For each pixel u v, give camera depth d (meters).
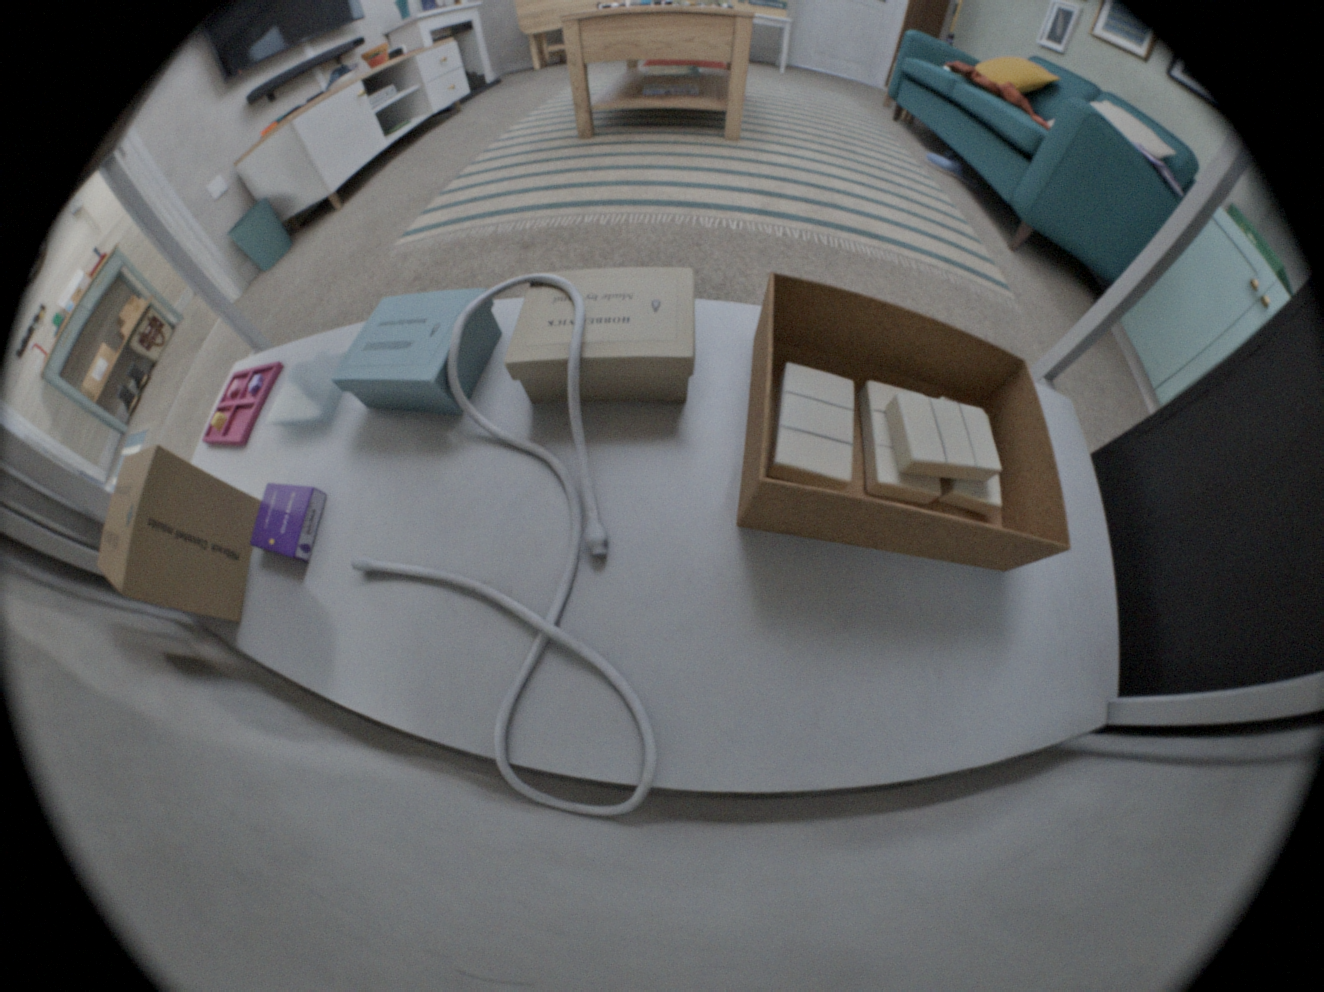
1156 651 0.199
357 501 0.265
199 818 0.051
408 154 0.935
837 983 0.069
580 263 0.590
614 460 0.274
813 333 0.283
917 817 0.210
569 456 0.275
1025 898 0.078
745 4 0.900
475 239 0.635
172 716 0.095
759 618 0.243
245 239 0.560
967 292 0.610
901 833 0.190
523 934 0.094
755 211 0.649
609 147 0.772
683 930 0.112
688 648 0.238
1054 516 0.197
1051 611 0.239
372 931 0.063
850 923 0.107
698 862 0.176
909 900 0.113
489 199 0.691
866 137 0.912
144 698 0.081
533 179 0.714
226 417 0.298
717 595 0.247
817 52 1.424
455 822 0.173
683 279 0.258
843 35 1.186
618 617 0.243
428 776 0.225
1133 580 0.255
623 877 0.154
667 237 0.613
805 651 0.237
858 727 0.221
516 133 0.870
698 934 0.109
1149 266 0.124
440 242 0.642
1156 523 0.222
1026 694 0.220
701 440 0.279
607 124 0.852
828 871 0.158
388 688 0.224
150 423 0.573
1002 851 0.128
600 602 0.246
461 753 0.290
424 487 0.268
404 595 0.244
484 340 0.286
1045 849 0.109
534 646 0.230
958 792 0.239
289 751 0.163
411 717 0.219
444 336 0.245
